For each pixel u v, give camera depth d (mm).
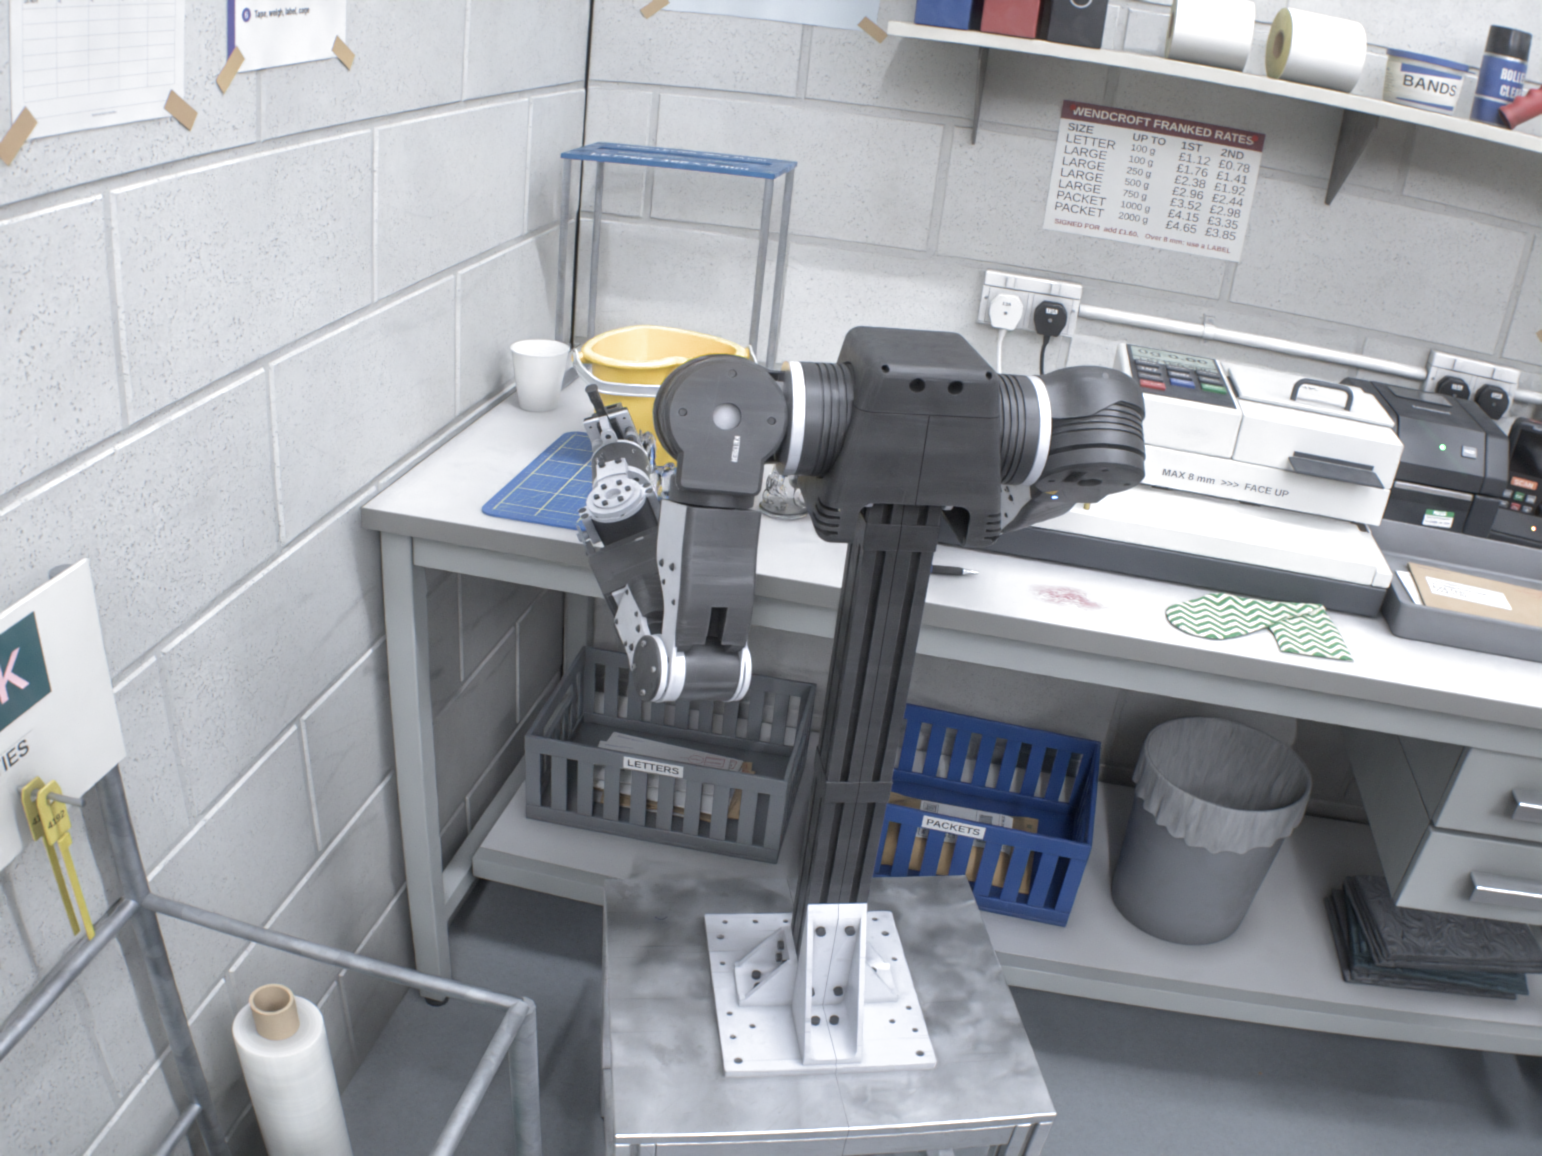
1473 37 1572
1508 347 1771
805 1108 1214
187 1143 1257
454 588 1805
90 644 928
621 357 1611
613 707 2215
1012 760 2091
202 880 1242
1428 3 1566
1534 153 1627
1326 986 1761
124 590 1037
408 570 1490
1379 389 1699
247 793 1313
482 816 2010
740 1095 1223
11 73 753
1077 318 1907
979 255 1893
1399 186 1705
